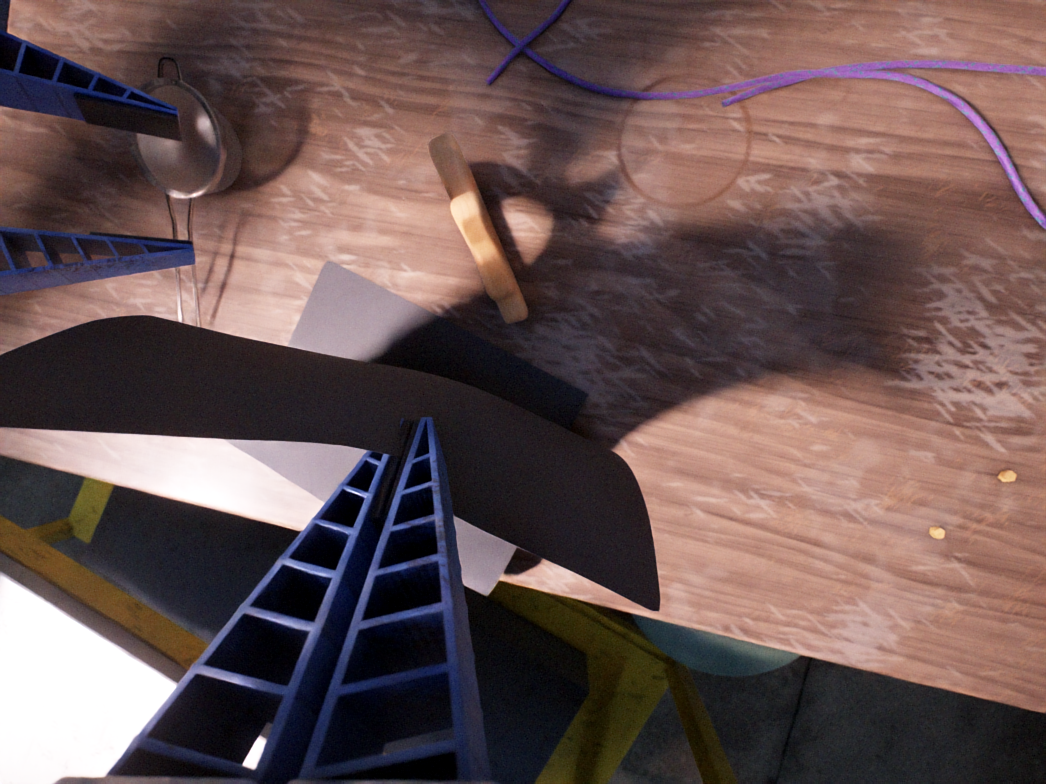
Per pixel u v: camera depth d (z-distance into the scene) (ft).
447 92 0.994
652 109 0.951
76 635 1.178
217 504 1.118
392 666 0.261
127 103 0.557
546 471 0.518
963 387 0.920
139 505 2.619
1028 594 0.931
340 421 0.344
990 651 0.946
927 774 3.251
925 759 3.246
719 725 3.391
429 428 0.364
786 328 0.950
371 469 0.346
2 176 1.125
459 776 0.174
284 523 1.103
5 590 1.193
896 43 0.893
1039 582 0.928
